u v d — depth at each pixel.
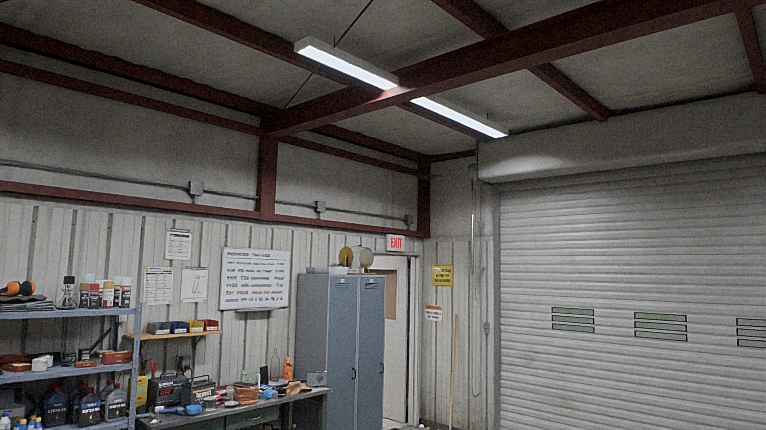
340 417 4.210
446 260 5.712
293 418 4.346
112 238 3.344
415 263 5.922
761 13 2.584
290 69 3.517
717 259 3.849
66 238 3.131
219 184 3.997
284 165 4.504
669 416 3.933
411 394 5.744
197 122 3.884
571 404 4.489
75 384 3.112
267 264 4.267
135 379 2.980
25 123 3.007
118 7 2.666
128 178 3.420
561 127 4.497
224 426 3.289
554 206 4.860
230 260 4.000
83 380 3.146
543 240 4.895
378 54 3.252
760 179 3.720
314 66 3.262
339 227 4.882
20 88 2.997
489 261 5.322
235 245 4.063
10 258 2.895
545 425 4.624
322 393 3.885
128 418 3.015
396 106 4.242
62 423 2.828
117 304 3.108
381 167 5.515
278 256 4.359
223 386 3.821
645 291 4.193
